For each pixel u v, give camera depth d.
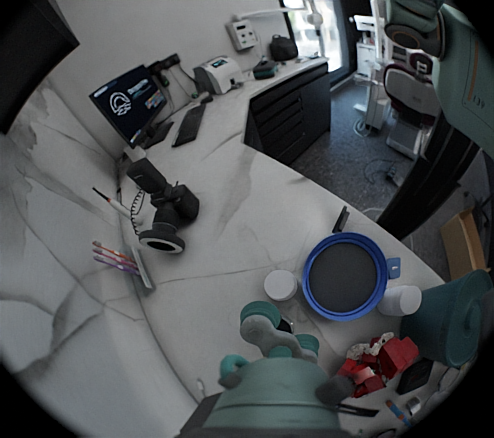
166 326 0.318
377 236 0.285
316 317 0.247
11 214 0.117
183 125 0.878
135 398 0.098
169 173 0.677
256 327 0.088
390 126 1.537
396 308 0.146
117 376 0.121
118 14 0.436
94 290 0.260
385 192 1.172
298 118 1.321
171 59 0.901
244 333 0.088
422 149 0.360
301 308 0.268
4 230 0.085
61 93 0.531
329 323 0.230
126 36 0.598
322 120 1.572
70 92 0.579
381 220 0.754
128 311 0.308
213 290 0.348
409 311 0.120
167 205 0.430
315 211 0.377
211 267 0.384
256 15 0.950
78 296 0.203
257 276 0.338
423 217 0.457
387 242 0.267
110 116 0.578
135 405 0.082
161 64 0.817
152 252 0.468
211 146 0.681
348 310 0.228
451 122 0.120
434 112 0.558
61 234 0.263
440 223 0.752
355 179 1.365
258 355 0.233
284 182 0.456
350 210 0.344
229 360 0.050
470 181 0.627
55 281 0.168
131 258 0.438
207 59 1.056
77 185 0.452
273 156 1.394
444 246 0.641
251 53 1.213
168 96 1.065
